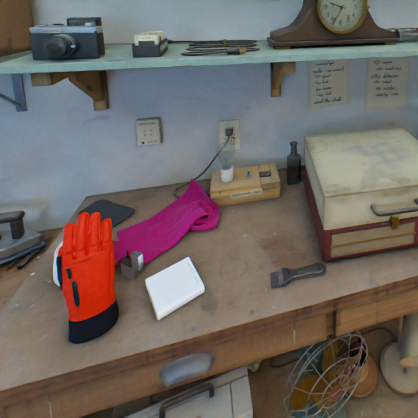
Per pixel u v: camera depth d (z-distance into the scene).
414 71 1.326
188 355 0.634
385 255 0.807
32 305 0.662
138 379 0.611
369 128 1.305
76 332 0.589
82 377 0.556
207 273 0.746
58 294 0.687
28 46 0.871
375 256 0.804
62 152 0.990
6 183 0.959
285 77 1.165
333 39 0.952
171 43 0.971
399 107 1.332
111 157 1.034
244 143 1.159
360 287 0.717
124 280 0.723
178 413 0.807
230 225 0.903
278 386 1.052
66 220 1.024
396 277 0.744
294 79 1.176
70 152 0.996
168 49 0.864
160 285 0.692
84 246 0.608
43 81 0.690
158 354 0.592
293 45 0.903
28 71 0.654
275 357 1.137
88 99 0.988
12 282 0.819
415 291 0.788
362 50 0.902
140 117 1.041
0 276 0.836
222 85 1.102
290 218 0.936
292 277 0.729
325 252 0.767
